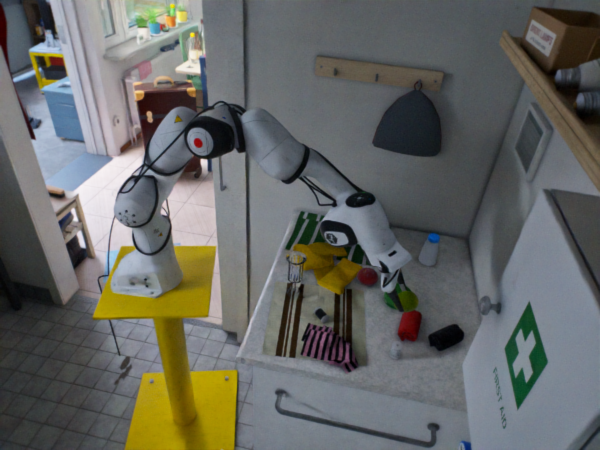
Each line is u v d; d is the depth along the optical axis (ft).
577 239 1.834
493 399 2.329
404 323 4.034
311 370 3.743
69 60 10.962
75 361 7.005
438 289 4.669
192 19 15.179
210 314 7.995
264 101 4.978
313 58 4.598
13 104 6.073
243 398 6.688
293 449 4.535
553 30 2.027
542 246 2.050
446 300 4.543
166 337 5.108
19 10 16.300
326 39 4.465
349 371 3.756
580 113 1.566
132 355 7.170
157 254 4.362
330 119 4.945
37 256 7.274
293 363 3.788
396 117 4.618
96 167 11.892
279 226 5.960
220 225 6.330
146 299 4.500
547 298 1.906
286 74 4.751
